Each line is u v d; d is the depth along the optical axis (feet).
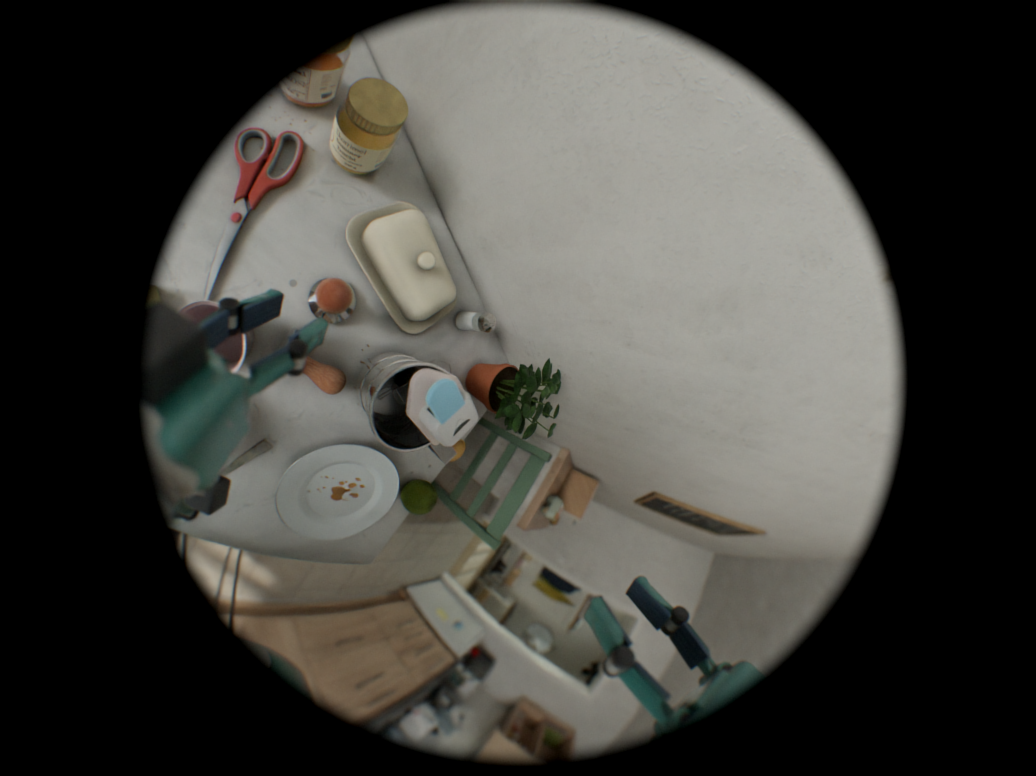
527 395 1.034
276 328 0.415
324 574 2.015
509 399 1.077
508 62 0.195
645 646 2.444
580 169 0.427
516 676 2.559
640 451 1.575
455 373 1.221
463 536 5.959
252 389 0.184
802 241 0.186
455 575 6.198
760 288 0.353
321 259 0.476
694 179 0.285
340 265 0.543
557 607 6.900
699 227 0.371
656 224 0.443
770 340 0.416
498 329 1.413
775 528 1.010
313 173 0.309
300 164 0.257
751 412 0.635
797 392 0.414
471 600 4.740
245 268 0.267
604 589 4.050
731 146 0.166
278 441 0.469
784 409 0.493
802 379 0.377
